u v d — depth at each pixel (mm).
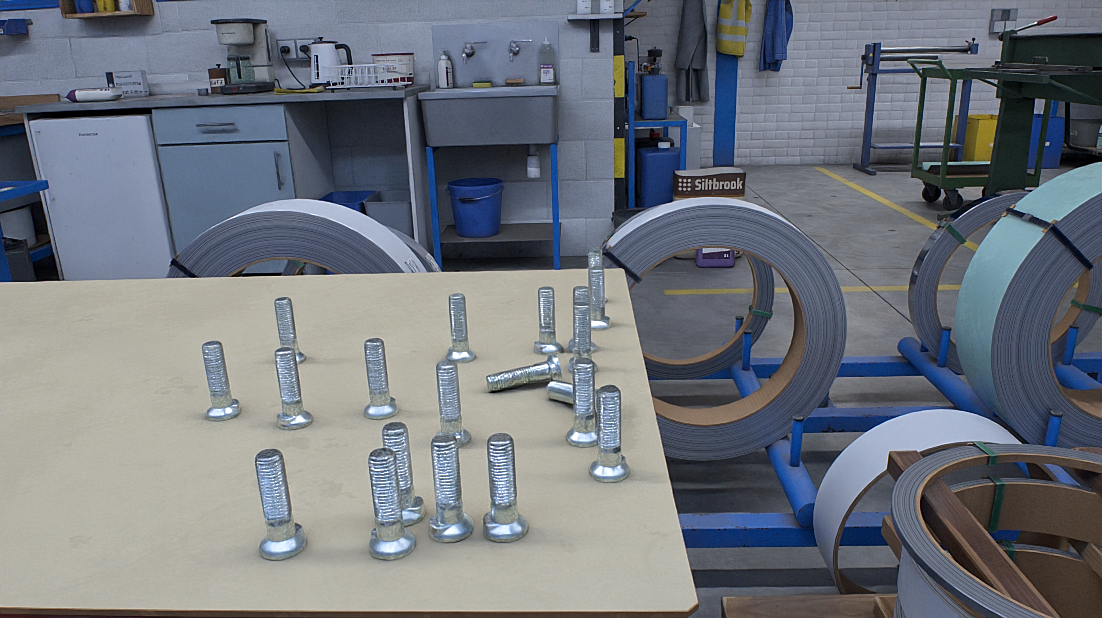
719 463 2039
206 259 1556
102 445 716
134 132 3392
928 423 1336
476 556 543
